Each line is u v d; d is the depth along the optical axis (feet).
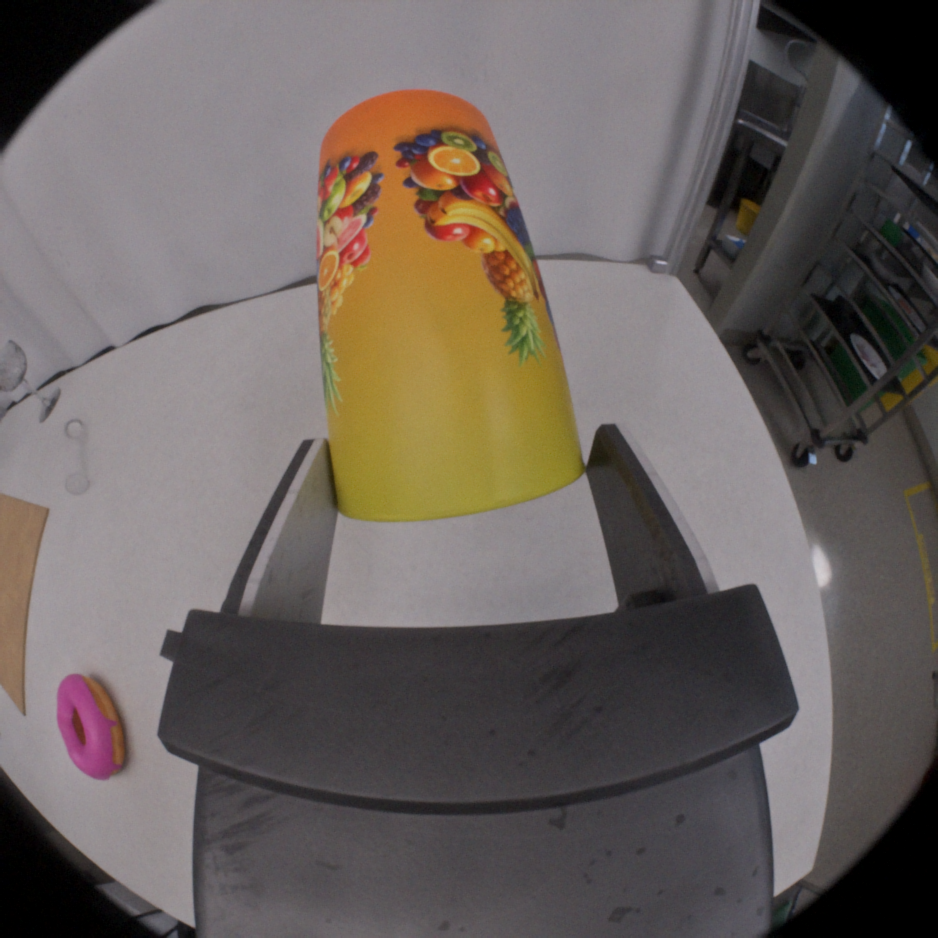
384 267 0.239
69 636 0.629
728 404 0.923
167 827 0.400
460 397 0.246
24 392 1.252
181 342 1.174
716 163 0.734
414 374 0.245
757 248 2.783
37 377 1.207
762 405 3.736
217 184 0.780
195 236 0.934
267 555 0.212
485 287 0.246
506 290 0.254
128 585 0.728
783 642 0.605
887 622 2.193
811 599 0.639
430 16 0.435
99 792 0.387
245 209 0.908
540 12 0.416
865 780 1.217
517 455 0.258
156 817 0.408
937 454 2.741
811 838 0.275
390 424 0.253
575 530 0.780
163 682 0.614
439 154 0.230
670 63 0.484
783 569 0.689
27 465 0.964
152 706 0.578
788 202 2.046
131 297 1.084
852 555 2.715
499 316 0.251
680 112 0.652
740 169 3.041
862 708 1.795
